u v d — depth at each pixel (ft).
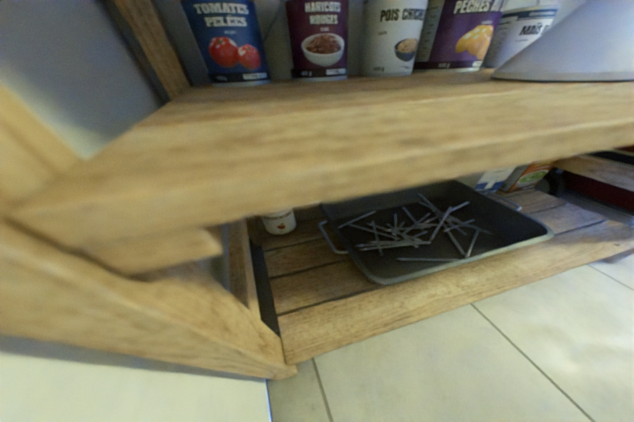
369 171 0.194
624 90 0.414
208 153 0.210
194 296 0.344
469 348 1.208
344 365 1.164
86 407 0.301
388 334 1.286
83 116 0.489
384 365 1.157
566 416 0.969
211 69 0.806
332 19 0.745
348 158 0.186
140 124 0.333
